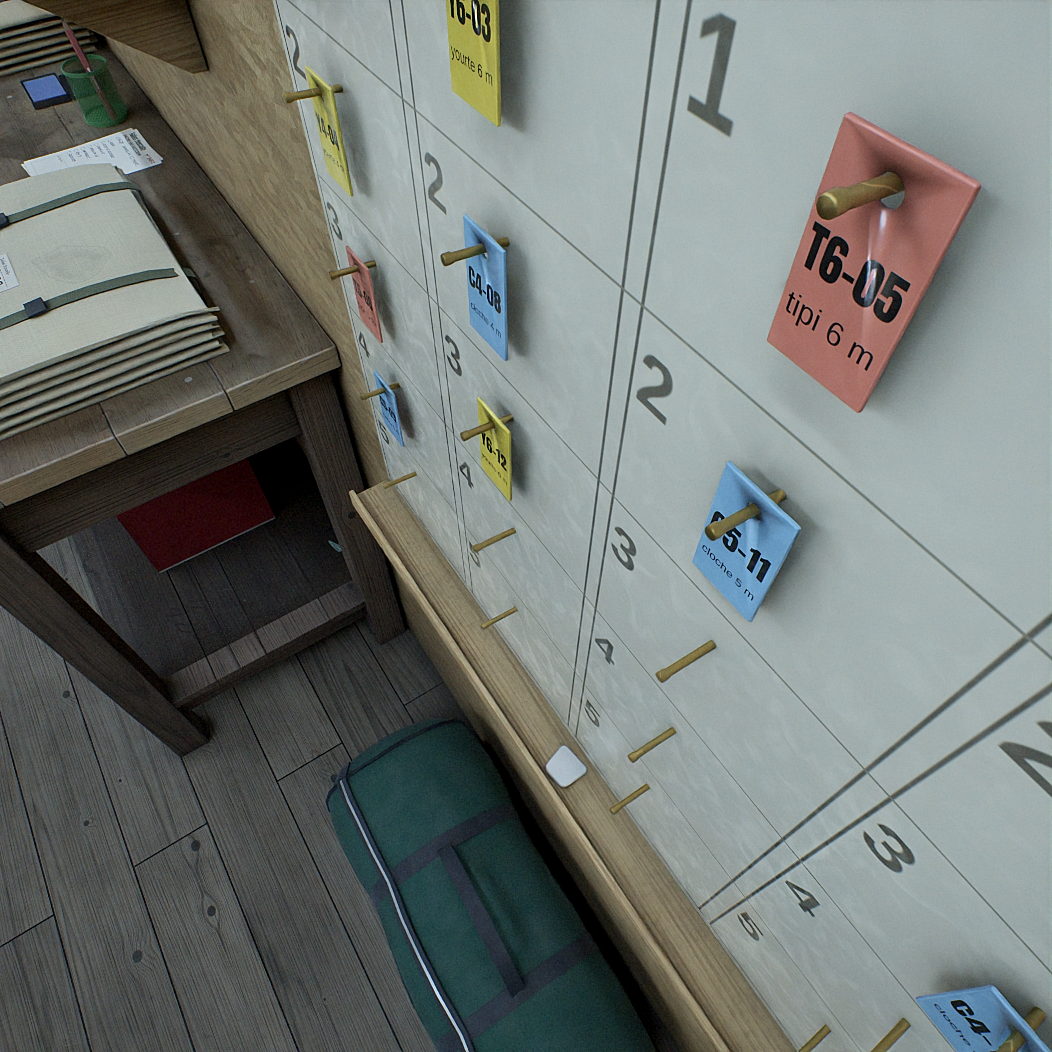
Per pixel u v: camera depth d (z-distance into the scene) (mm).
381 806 1356
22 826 1608
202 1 862
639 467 447
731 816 579
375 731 1731
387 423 872
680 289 338
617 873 804
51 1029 1399
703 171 293
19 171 1361
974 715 305
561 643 751
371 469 1322
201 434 1133
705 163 290
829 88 232
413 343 709
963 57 196
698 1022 728
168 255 1084
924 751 343
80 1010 1417
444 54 418
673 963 756
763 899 602
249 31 766
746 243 291
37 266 1057
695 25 264
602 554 556
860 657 351
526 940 1231
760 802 521
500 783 1444
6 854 1575
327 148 604
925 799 359
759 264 291
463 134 442
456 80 384
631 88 306
